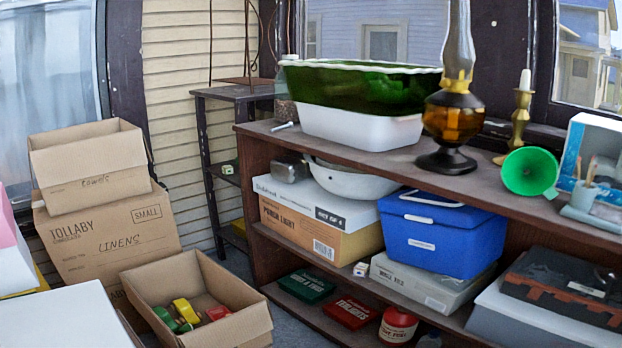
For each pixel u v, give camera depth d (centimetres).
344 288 136.4
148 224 101.4
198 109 133.0
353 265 99.6
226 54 141.9
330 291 129.5
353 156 80.3
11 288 54.2
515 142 72.8
